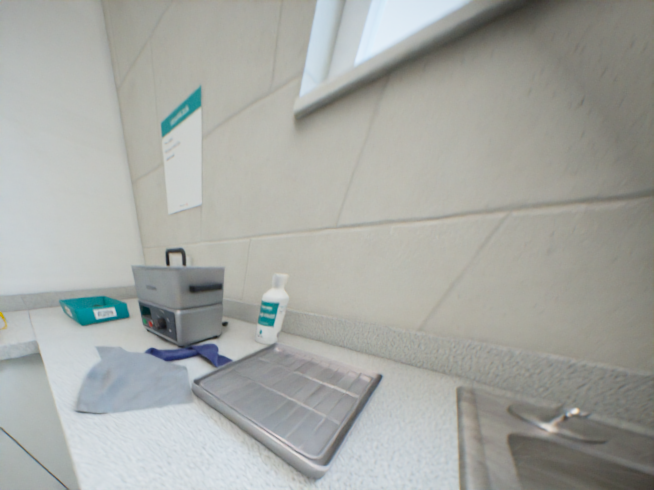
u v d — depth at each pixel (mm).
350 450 194
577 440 201
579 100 193
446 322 316
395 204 306
